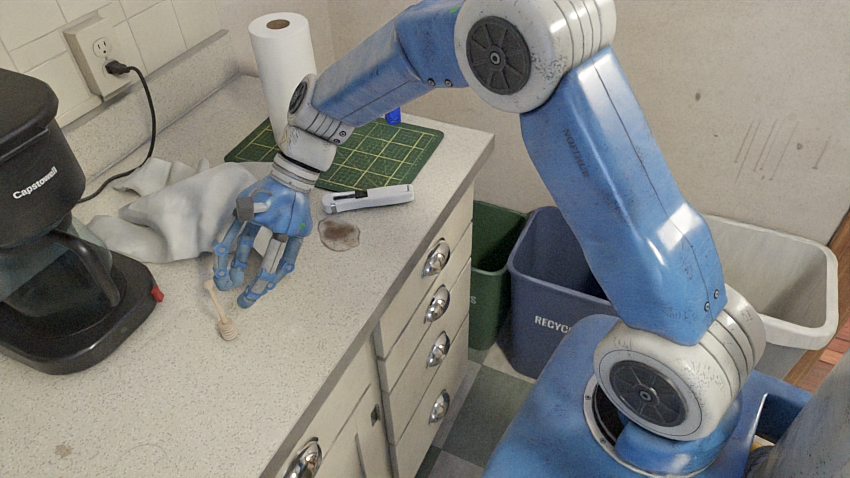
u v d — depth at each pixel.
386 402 1.150
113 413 0.750
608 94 0.459
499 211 1.797
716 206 1.508
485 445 1.673
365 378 0.987
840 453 0.440
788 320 1.497
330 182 1.066
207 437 0.722
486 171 1.764
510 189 1.767
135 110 1.141
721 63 1.289
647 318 0.493
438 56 0.515
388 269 0.913
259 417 0.739
